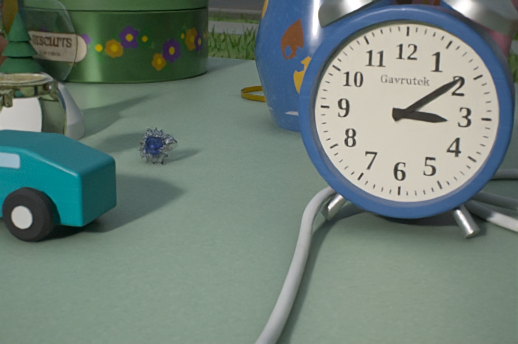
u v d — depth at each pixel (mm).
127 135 620
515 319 320
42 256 376
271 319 302
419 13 385
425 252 389
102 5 830
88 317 315
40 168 391
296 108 630
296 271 347
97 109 717
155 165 536
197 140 608
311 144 418
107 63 844
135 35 843
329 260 377
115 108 722
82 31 837
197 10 890
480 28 412
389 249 392
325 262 375
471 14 382
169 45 864
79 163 397
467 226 403
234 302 331
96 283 347
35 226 388
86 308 323
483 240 407
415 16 386
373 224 428
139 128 644
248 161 550
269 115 703
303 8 608
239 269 365
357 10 419
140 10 843
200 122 670
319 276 358
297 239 404
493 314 324
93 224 420
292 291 328
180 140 607
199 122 670
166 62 865
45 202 387
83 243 393
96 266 365
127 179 503
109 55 842
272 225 423
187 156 561
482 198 448
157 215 436
